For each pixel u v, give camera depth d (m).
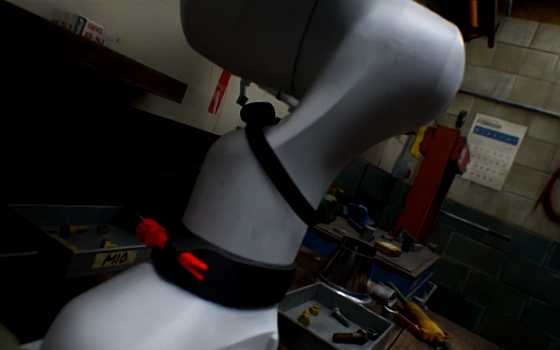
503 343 2.769
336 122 0.316
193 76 0.769
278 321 0.526
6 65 0.499
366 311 0.671
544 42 2.868
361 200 2.186
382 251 1.188
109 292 0.317
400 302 0.925
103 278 0.507
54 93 0.600
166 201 0.868
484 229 2.240
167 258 0.320
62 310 0.315
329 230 1.214
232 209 0.324
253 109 0.712
